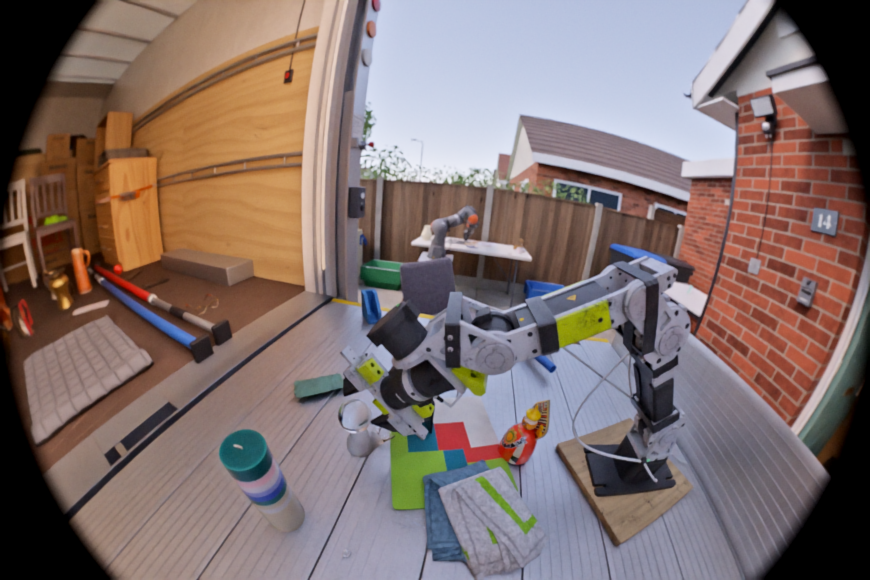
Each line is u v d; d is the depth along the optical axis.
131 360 0.417
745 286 0.896
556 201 3.498
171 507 0.200
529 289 3.333
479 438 0.502
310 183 1.007
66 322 0.427
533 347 0.279
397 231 4.073
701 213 2.689
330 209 1.020
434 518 0.316
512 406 0.607
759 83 0.525
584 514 0.315
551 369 0.706
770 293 0.698
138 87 1.043
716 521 0.197
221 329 0.673
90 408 0.248
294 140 1.012
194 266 1.134
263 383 0.571
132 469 0.212
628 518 0.274
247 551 0.201
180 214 1.295
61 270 0.479
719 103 0.856
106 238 1.018
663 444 0.297
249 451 0.220
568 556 0.246
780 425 0.163
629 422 0.503
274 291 1.125
